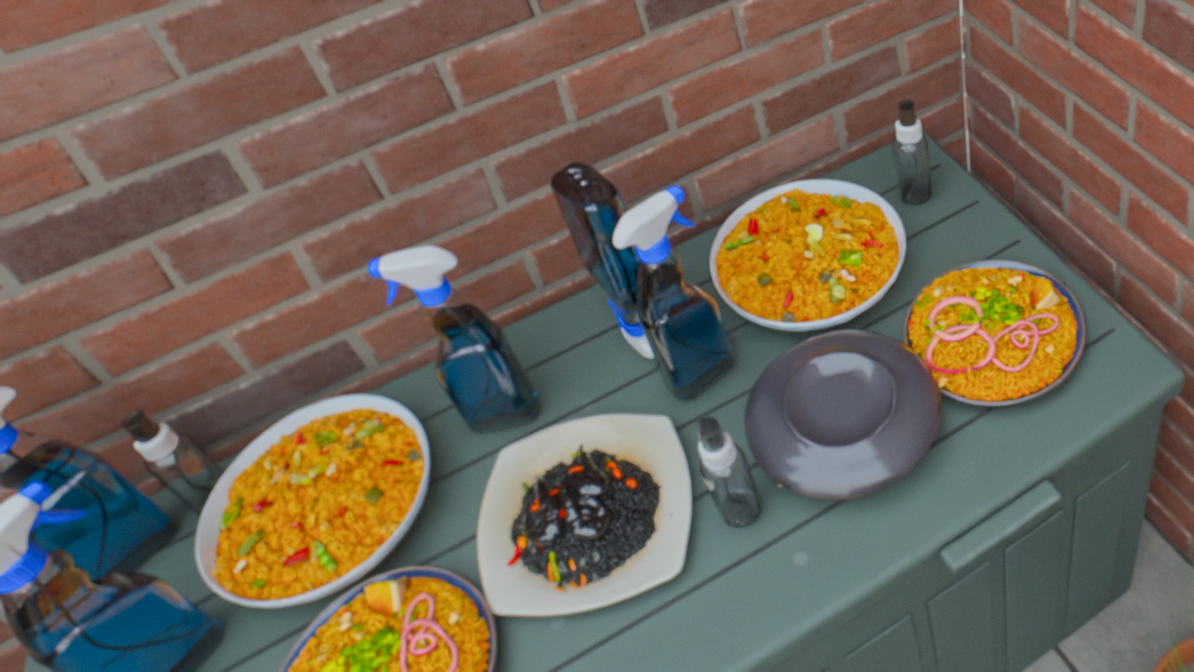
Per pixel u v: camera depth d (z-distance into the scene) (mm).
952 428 1044
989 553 1048
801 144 1361
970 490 984
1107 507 1180
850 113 1391
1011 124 1425
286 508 902
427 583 869
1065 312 1138
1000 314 1106
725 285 1167
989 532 951
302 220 970
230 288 954
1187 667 1240
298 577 858
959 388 1053
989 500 975
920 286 1206
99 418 929
